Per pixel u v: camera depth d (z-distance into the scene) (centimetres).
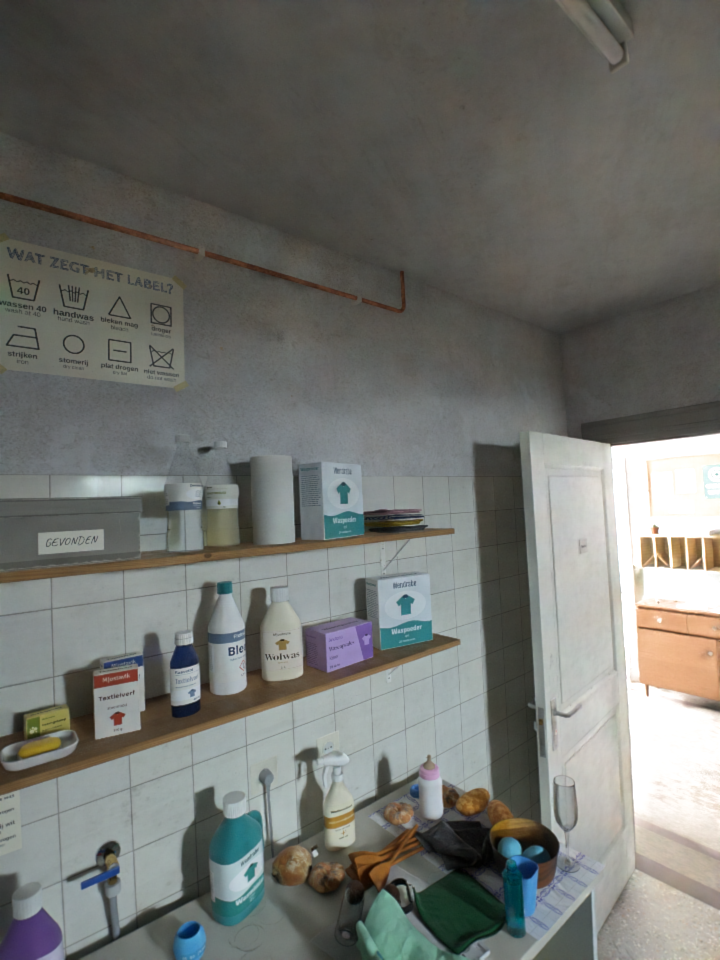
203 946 96.2
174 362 124.5
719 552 403.8
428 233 154.2
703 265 182.2
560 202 140.0
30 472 102.9
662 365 216.7
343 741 149.3
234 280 137.2
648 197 138.5
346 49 89.0
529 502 174.8
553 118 107.8
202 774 121.2
